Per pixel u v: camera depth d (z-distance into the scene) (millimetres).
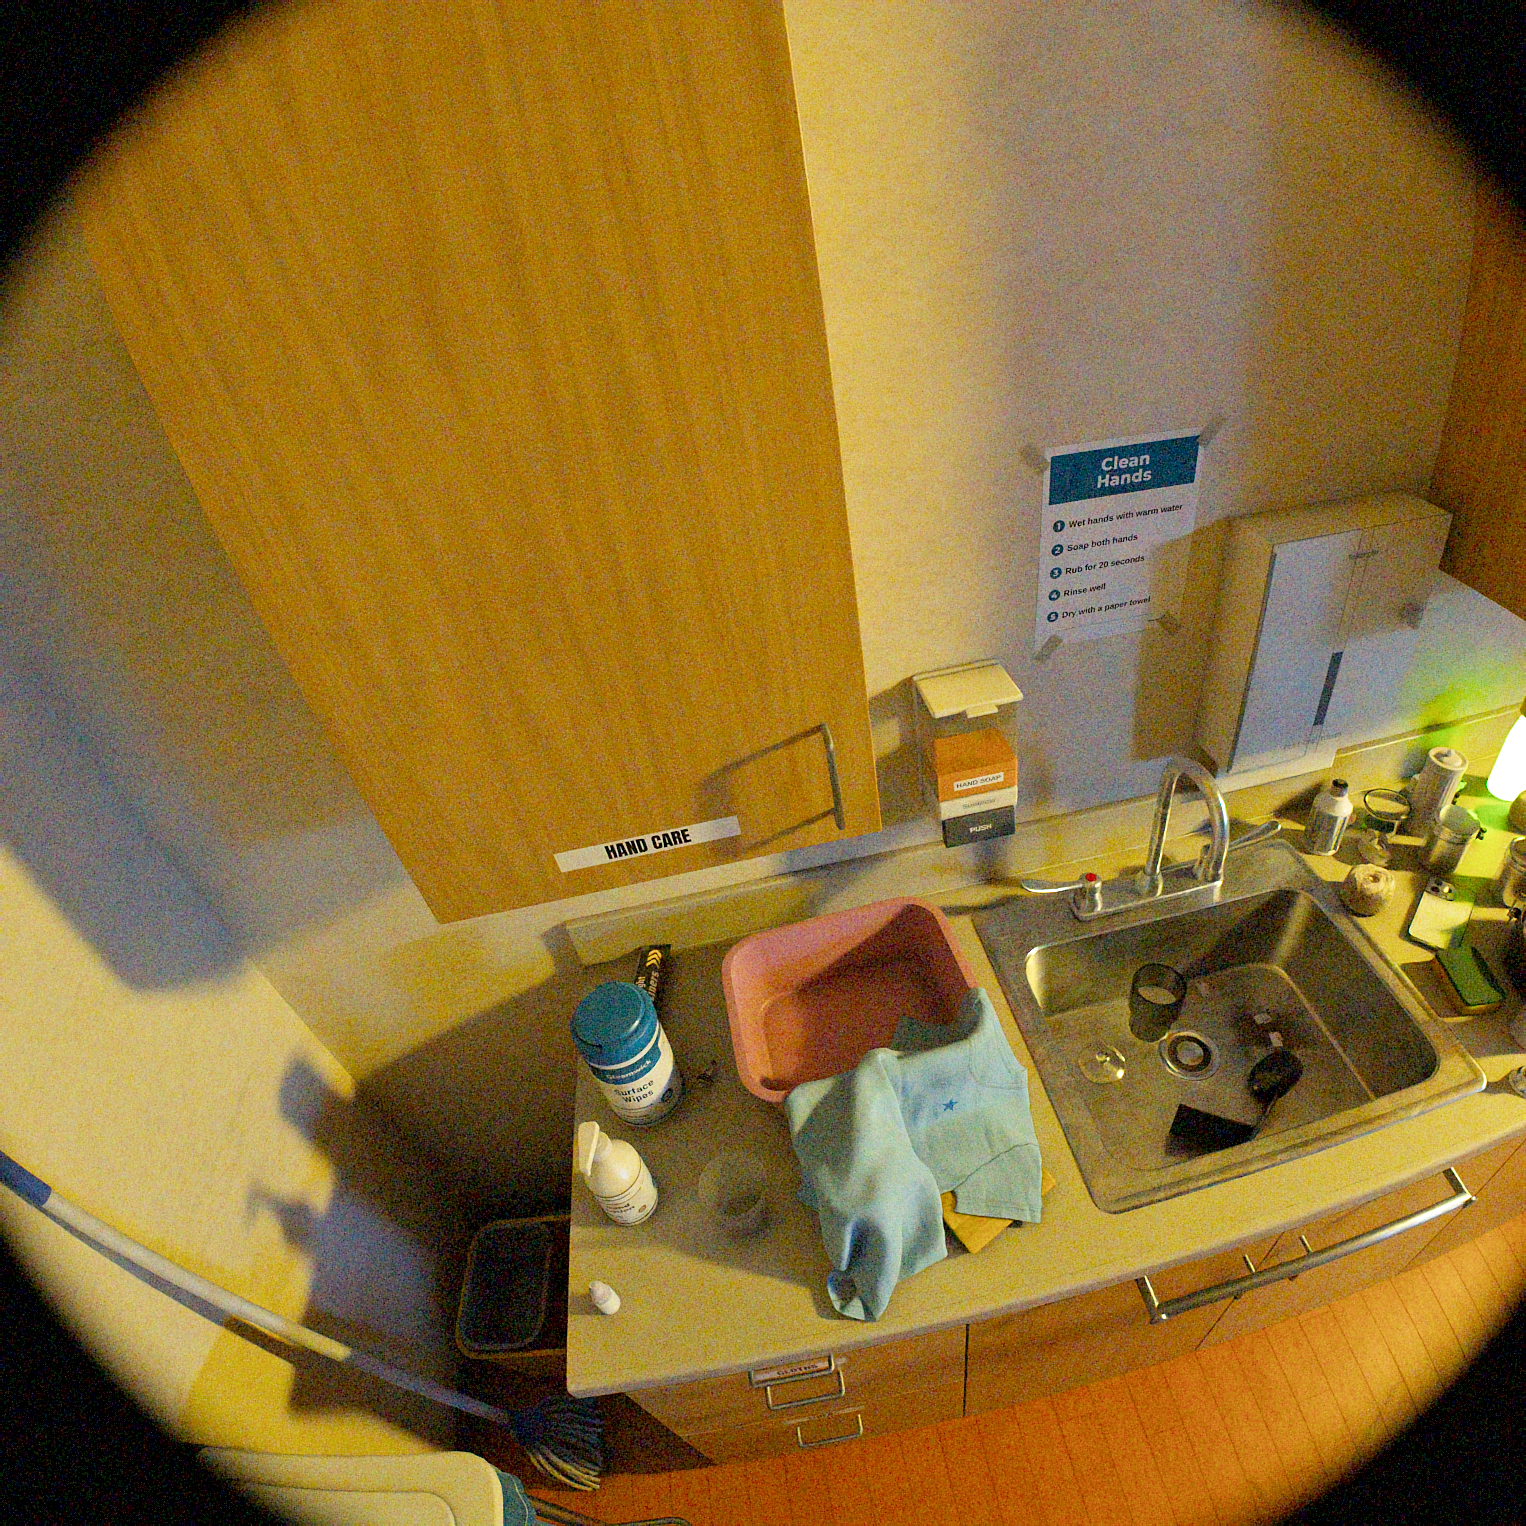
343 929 1221
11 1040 757
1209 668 1151
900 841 1281
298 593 580
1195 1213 872
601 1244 954
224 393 492
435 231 461
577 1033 982
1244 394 927
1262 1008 1242
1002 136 738
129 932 987
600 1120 1093
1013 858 1315
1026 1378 1225
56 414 742
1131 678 1157
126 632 895
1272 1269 895
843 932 1184
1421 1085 927
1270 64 710
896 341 845
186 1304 892
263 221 439
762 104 447
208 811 1059
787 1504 1334
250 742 1008
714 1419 1103
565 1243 1653
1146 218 798
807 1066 1111
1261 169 776
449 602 603
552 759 700
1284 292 859
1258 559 981
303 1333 960
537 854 761
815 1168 899
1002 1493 1295
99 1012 902
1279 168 777
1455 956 1029
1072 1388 1343
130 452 782
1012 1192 917
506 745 685
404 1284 1416
